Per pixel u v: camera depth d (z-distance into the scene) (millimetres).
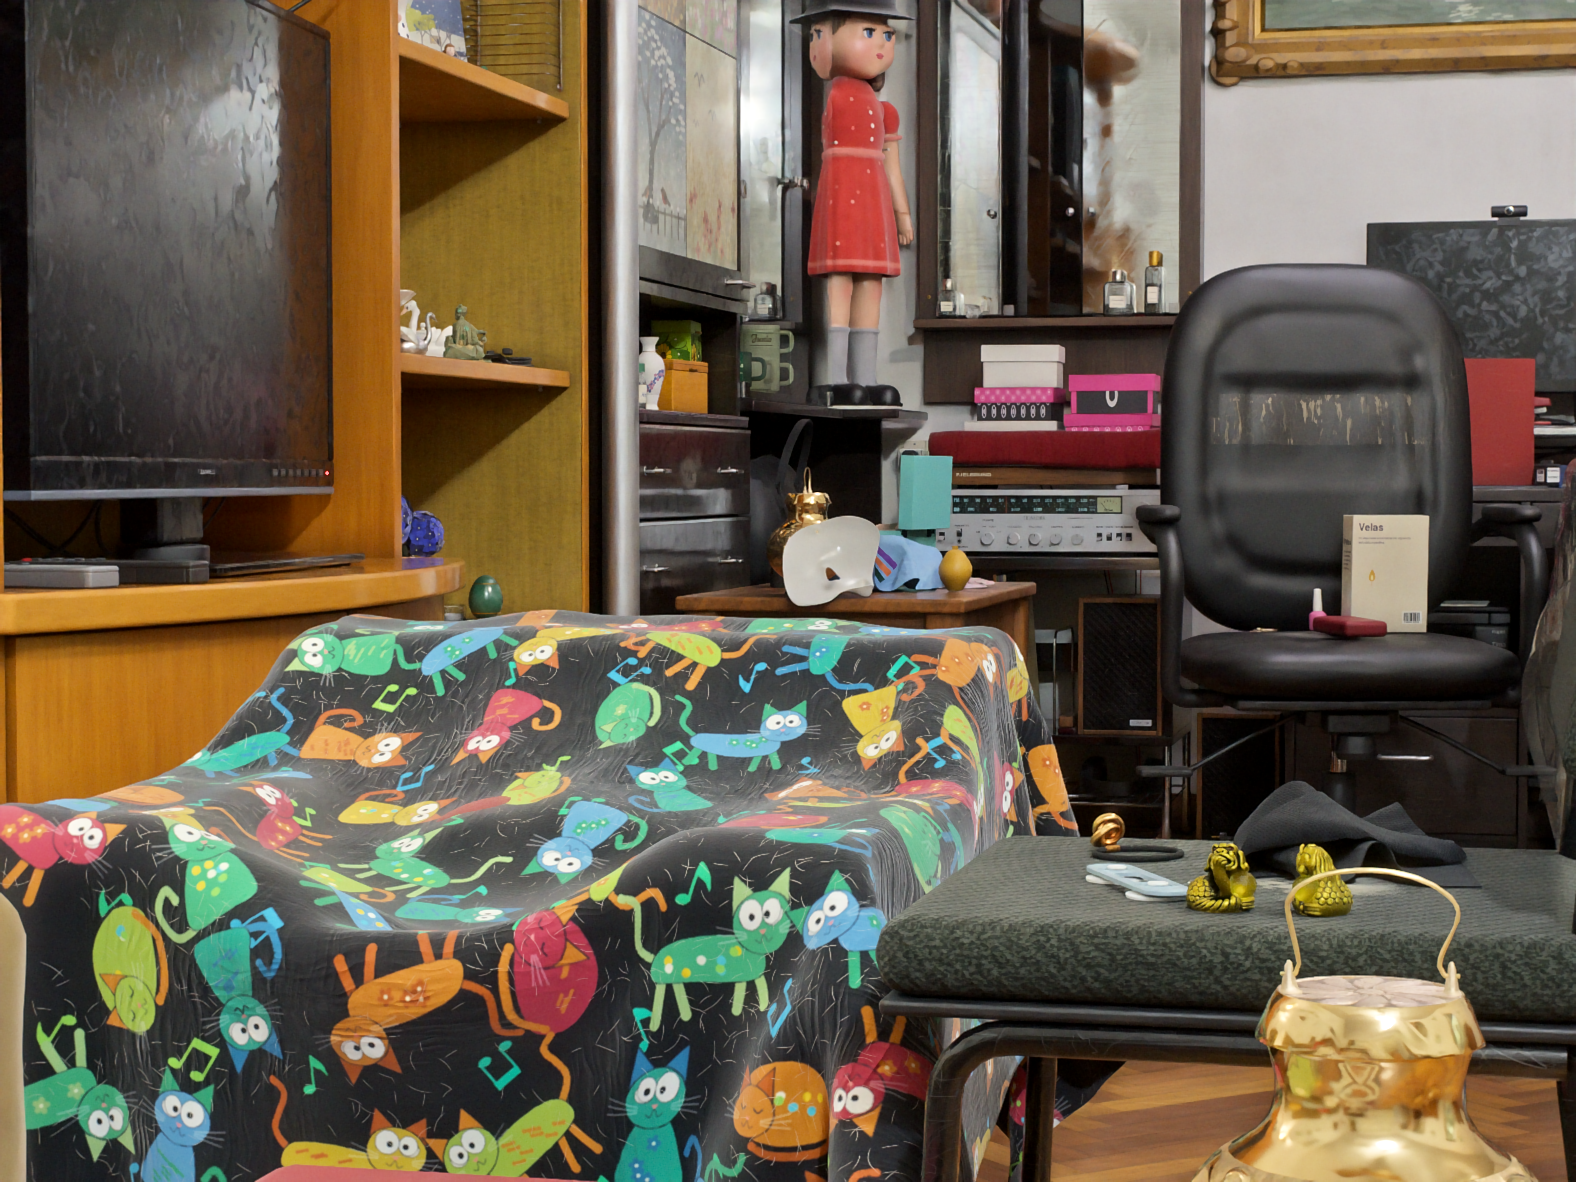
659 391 4832
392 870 2255
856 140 6101
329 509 3650
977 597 4553
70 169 2791
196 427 3136
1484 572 6082
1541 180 6022
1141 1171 3174
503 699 2473
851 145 6099
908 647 2456
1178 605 4684
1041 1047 1732
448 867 2253
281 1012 2019
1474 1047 945
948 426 6330
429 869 2253
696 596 4541
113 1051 2070
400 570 3161
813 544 4525
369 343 3629
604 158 4405
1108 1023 1724
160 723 2738
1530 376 5610
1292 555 4981
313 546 3657
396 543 3637
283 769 2437
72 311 2798
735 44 5190
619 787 2334
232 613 2787
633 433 4422
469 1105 2004
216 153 3193
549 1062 1992
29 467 2704
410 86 3993
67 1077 2067
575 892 2184
